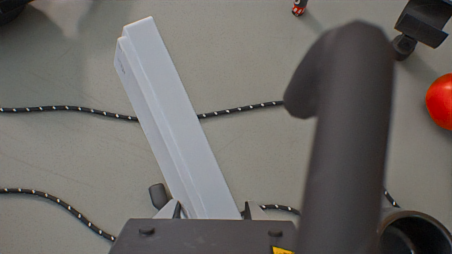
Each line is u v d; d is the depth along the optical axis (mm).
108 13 435
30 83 405
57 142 389
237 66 426
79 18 431
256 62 429
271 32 441
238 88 418
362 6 459
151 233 159
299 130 408
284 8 452
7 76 406
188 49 428
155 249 147
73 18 431
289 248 151
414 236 370
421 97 428
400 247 372
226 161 394
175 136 229
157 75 229
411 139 413
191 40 432
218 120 406
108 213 372
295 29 444
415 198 394
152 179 384
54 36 423
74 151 387
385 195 390
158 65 230
